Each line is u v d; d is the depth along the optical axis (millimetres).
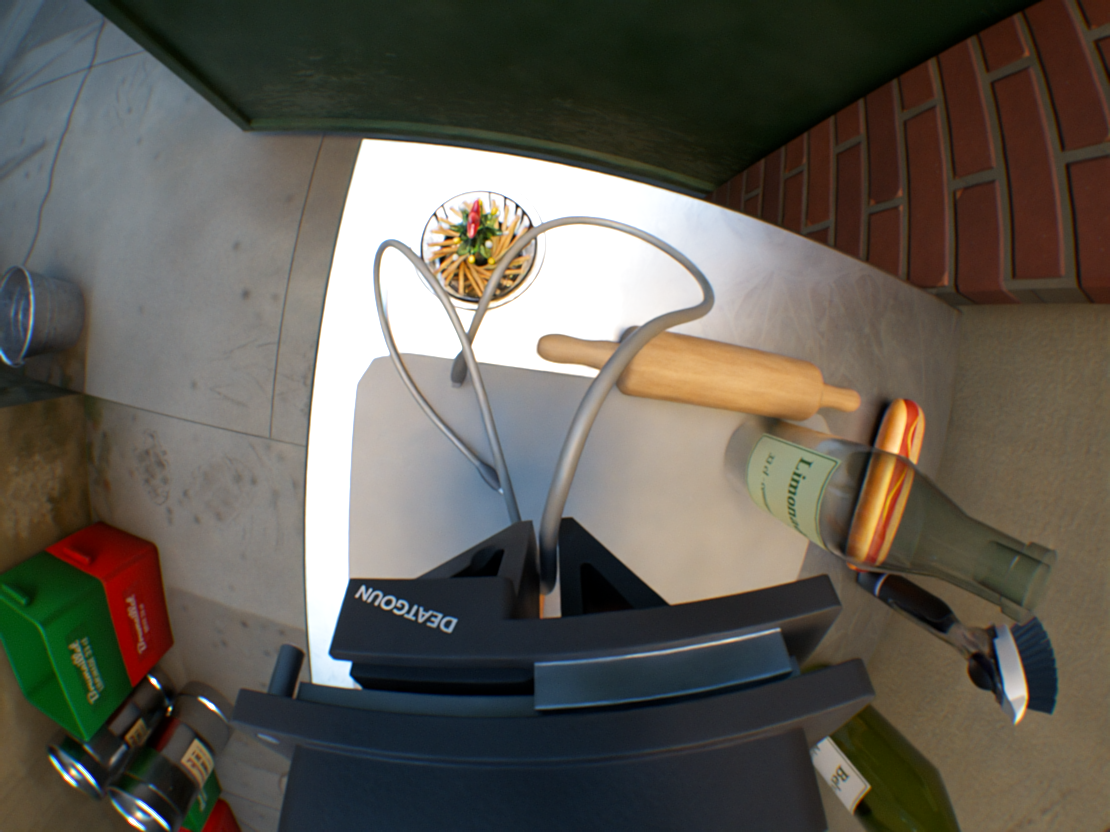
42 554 708
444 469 290
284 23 489
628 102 706
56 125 793
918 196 367
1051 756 128
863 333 315
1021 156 218
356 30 535
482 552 106
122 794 597
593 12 471
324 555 293
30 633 608
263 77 654
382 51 603
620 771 51
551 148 938
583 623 69
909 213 384
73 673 576
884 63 381
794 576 330
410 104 807
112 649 754
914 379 327
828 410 319
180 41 467
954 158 305
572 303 290
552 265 286
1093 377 190
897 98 375
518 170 276
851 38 367
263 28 492
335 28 524
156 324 968
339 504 290
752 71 519
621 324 295
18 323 753
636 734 52
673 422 302
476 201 168
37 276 711
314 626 299
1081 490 192
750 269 299
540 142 932
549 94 724
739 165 846
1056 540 209
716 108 653
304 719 55
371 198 268
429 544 295
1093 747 92
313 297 1016
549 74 654
